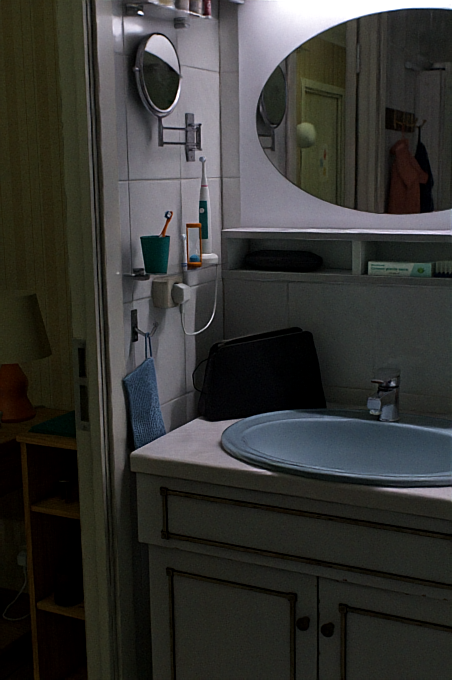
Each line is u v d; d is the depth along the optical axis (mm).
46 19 2431
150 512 1879
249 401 2105
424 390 2141
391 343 2158
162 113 2008
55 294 2571
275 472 1732
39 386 2653
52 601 2310
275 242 2238
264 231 2111
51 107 2471
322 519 1706
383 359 2173
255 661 1845
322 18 2080
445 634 1652
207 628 1884
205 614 1880
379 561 1668
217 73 2225
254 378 2098
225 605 1855
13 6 2470
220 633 1872
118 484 1923
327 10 2071
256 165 2213
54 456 2331
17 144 2542
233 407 2095
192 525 1838
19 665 2694
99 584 1945
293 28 2114
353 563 1692
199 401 2173
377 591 1698
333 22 2070
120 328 1890
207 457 1828
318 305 2224
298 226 2191
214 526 1815
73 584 2282
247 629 1841
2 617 2592
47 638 2356
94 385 1862
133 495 2004
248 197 2237
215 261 2102
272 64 2151
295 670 1806
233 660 1869
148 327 2014
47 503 2264
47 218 2539
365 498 1650
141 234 1962
